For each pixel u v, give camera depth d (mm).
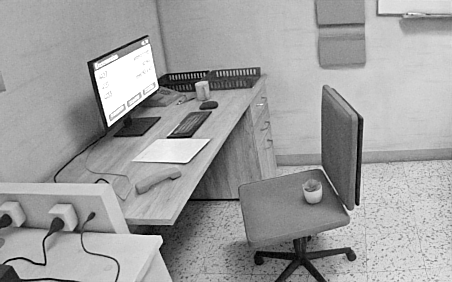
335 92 1720
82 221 1002
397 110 2739
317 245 2075
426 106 2743
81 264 882
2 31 1010
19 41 1107
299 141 2782
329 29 2453
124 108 1586
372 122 2764
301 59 2525
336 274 1879
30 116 1189
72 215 966
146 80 1793
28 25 1150
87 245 956
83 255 916
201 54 2443
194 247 2011
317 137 2780
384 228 2215
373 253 2023
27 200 954
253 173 2346
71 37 1439
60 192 963
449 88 2698
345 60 2519
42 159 1255
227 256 1964
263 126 2449
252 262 1934
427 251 2034
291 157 2833
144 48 1763
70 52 1439
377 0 2385
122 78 1567
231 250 2010
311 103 2665
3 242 904
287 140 2771
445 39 2544
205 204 2393
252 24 2394
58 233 988
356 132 1450
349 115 1450
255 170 2338
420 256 1999
